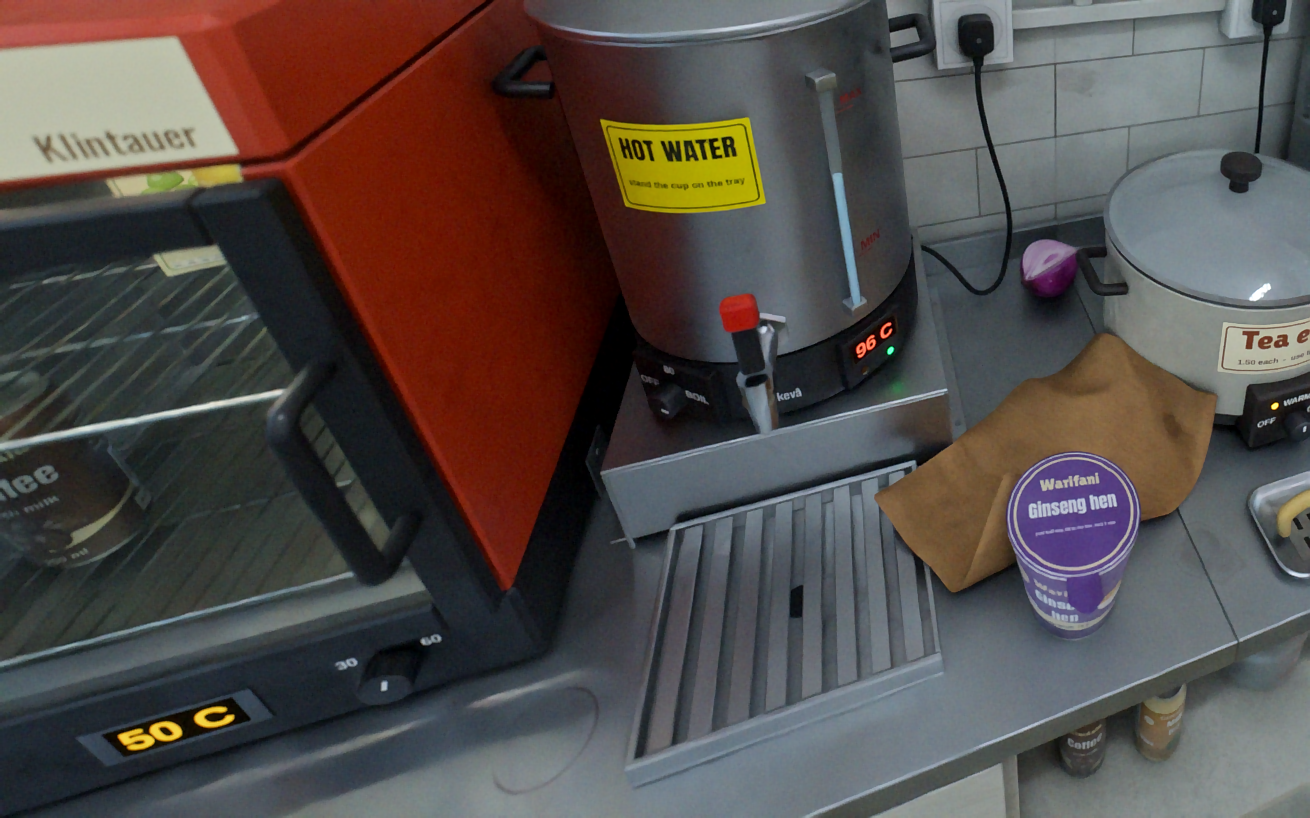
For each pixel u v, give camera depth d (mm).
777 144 507
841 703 487
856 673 496
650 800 445
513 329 518
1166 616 558
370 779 447
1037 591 510
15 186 303
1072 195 955
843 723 487
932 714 494
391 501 398
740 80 477
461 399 446
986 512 616
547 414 552
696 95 470
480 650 483
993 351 803
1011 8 785
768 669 496
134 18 299
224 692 408
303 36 353
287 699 446
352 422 373
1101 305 878
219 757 453
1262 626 554
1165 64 924
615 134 480
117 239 306
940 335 818
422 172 435
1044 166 922
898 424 633
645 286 540
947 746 478
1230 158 729
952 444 663
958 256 919
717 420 574
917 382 642
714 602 534
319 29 364
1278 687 861
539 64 613
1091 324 849
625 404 606
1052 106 890
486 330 484
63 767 412
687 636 527
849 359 603
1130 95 924
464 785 447
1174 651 536
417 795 441
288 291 338
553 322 581
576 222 650
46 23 290
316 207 348
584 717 483
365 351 371
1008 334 828
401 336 398
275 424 325
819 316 578
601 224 547
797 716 477
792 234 538
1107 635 544
